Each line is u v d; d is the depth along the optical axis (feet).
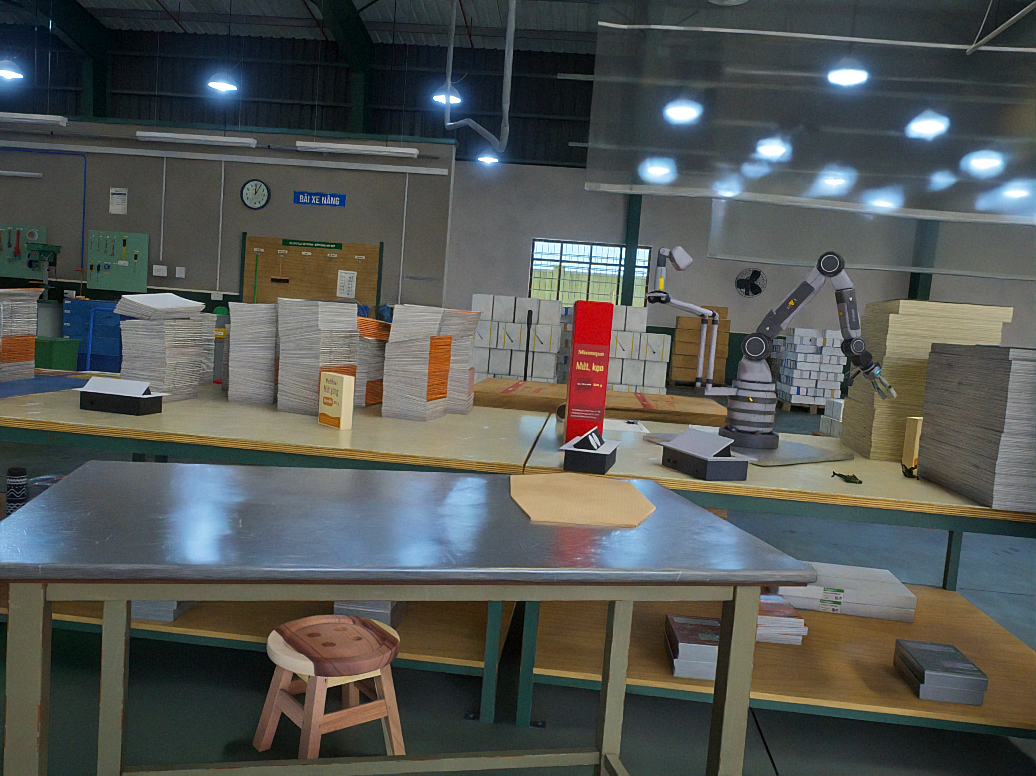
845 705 7.757
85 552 3.848
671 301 8.706
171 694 8.146
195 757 7.083
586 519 5.151
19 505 11.394
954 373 8.267
